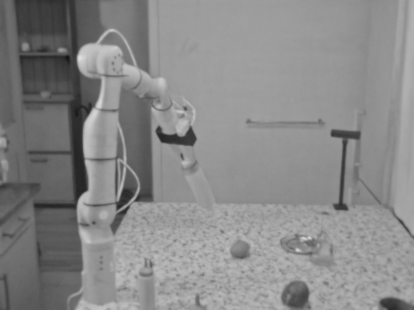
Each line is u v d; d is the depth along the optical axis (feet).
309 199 10.590
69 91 15.303
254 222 7.180
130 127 15.618
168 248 6.373
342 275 5.704
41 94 14.374
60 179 14.853
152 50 9.909
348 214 7.470
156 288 5.432
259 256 6.158
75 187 14.898
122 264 5.960
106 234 5.080
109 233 5.111
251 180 10.530
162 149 10.429
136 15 14.799
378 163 8.779
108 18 14.845
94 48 4.616
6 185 7.442
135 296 5.277
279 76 9.993
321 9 9.661
